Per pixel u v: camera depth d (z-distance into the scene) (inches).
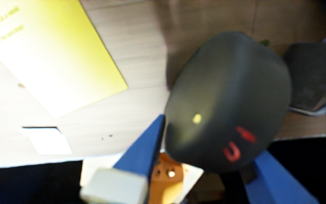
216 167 2.25
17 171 44.08
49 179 60.70
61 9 4.11
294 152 55.80
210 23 4.36
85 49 4.63
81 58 4.76
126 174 1.99
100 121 6.04
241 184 65.19
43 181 52.24
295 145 54.05
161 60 4.87
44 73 4.99
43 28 4.34
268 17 4.30
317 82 3.69
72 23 4.28
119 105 5.68
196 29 4.43
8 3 4.04
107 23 4.34
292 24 4.39
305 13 4.25
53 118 5.95
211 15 4.26
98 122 6.06
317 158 57.47
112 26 4.38
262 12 4.23
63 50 4.64
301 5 4.16
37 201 52.55
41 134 6.28
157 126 3.07
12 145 6.64
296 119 6.06
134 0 4.08
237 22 4.35
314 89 3.76
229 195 69.24
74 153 6.91
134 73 5.08
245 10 4.21
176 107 3.52
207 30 4.45
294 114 5.94
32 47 4.59
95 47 4.60
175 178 13.83
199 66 3.13
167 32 4.47
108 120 6.02
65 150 6.77
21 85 5.21
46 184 58.44
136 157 2.35
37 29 4.35
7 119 5.96
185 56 4.81
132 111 5.82
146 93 5.44
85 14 4.17
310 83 3.76
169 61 4.89
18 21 4.25
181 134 2.50
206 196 36.93
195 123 2.16
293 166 59.64
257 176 2.24
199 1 4.10
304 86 3.84
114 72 4.99
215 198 37.38
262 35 4.53
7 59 4.76
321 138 52.50
